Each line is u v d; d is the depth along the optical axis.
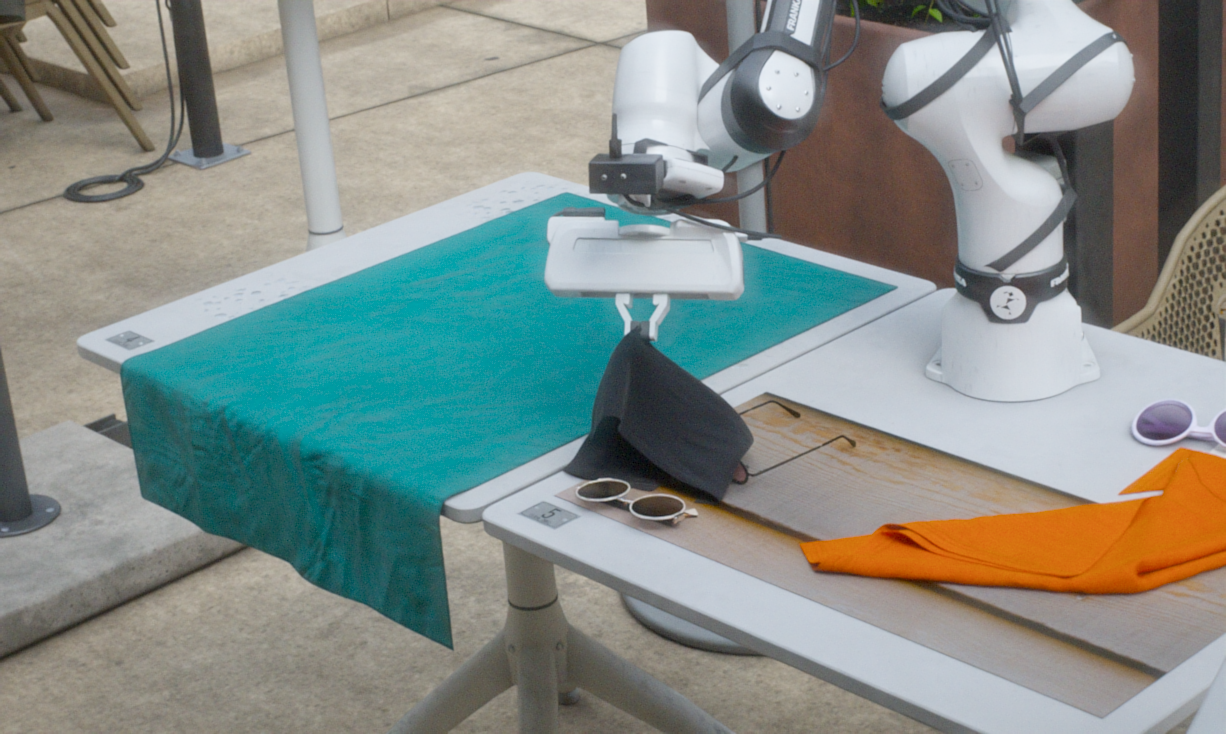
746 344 2.800
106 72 5.974
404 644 3.726
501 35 6.839
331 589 2.683
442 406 2.704
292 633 3.784
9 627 3.753
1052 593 2.221
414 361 2.827
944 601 2.223
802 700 3.492
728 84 2.450
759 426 2.596
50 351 4.926
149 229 5.561
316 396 2.757
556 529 2.414
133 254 5.416
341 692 3.609
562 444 2.590
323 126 4.345
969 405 2.607
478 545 4.008
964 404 2.611
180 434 2.830
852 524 2.374
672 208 2.452
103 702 3.634
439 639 2.562
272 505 2.734
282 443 2.670
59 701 3.646
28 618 3.774
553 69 6.494
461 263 3.109
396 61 6.677
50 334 5.012
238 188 5.782
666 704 3.143
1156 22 4.367
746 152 2.488
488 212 3.282
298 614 3.838
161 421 2.856
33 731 3.572
